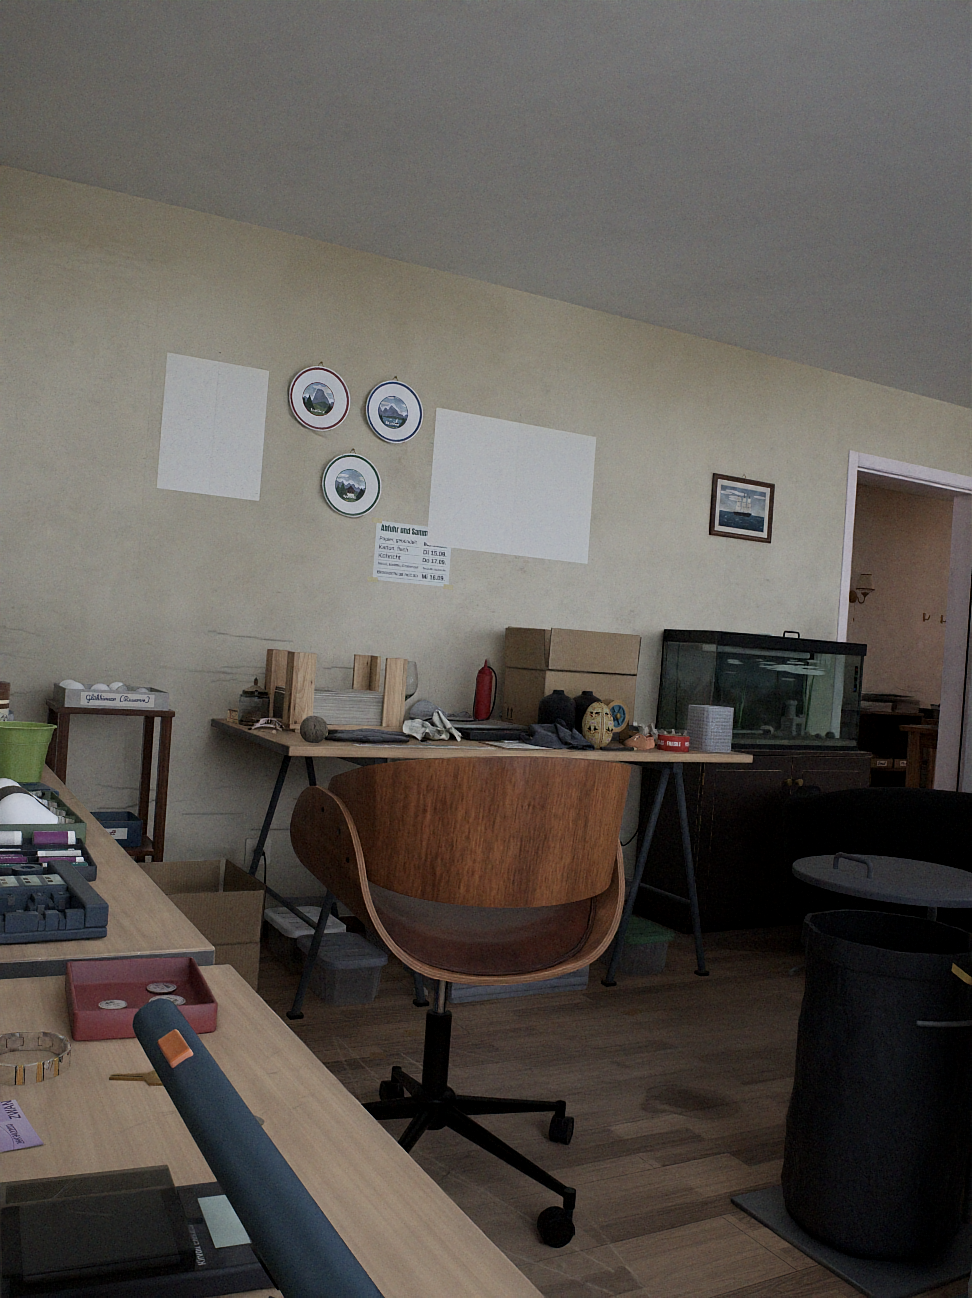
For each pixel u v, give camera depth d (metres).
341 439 3.779
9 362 3.259
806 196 3.081
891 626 7.923
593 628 4.308
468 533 4.026
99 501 3.401
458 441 3.993
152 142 3.022
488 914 2.026
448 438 3.973
